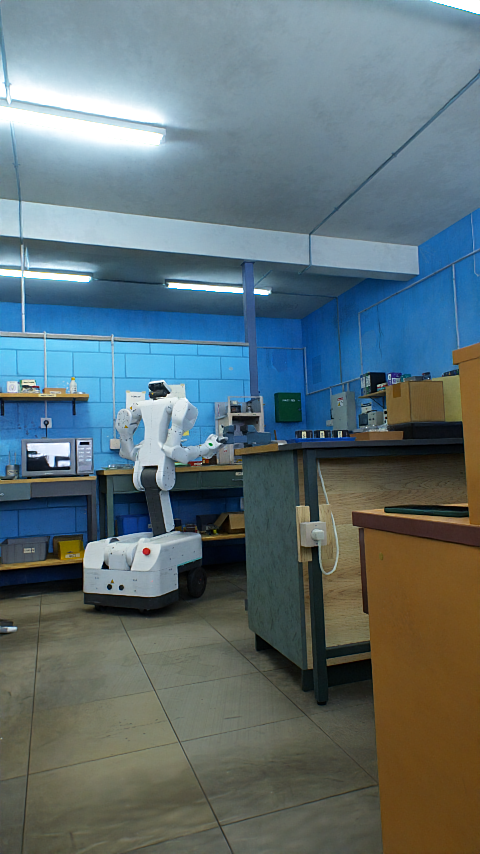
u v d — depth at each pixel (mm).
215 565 4470
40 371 4211
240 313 7472
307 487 1854
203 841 1179
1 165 3736
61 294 6409
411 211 4647
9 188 4032
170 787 1380
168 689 1986
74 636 2683
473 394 673
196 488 3853
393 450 1974
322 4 2547
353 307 6542
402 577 811
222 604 3183
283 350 7763
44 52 2768
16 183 3967
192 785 1384
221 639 2535
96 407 4326
